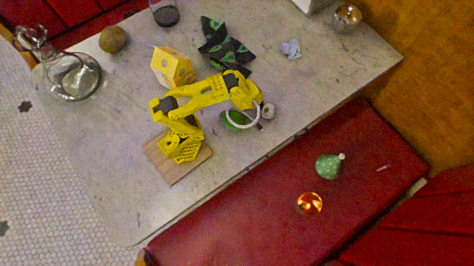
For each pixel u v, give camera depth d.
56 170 1.533
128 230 0.711
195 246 0.959
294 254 0.947
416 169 1.047
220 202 1.011
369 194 1.016
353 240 1.267
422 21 0.774
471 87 0.763
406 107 1.006
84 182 0.756
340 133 1.101
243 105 0.637
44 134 1.608
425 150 1.048
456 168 0.936
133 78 0.870
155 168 0.767
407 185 1.029
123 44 0.892
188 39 0.921
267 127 0.807
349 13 0.868
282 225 0.981
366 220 0.988
